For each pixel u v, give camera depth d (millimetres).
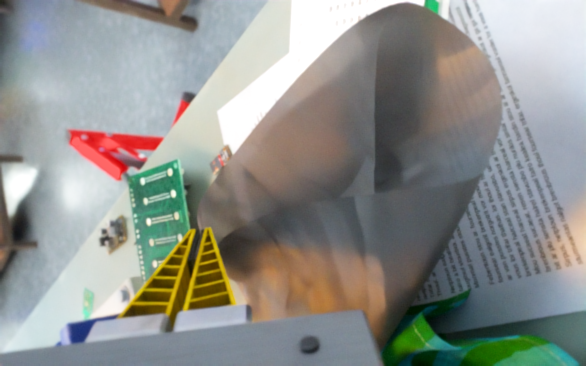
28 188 3421
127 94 2310
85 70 2684
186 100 1856
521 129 231
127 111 2309
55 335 697
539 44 225
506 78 236
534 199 227
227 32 1737
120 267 546
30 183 3389
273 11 361
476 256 247
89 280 609
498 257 239
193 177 439
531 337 206
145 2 2184
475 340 217
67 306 663
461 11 253
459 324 253
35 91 3319
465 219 251
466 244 251
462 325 252
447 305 251
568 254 216
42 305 739
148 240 454
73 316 647
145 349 150
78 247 2744
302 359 140
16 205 3632
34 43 3340
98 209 2547
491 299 241
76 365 146
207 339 152
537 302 226
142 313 190
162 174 431
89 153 1549
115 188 2400
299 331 152
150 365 143
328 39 281
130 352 150
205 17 1838
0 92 3979
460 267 253
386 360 244
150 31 2149
